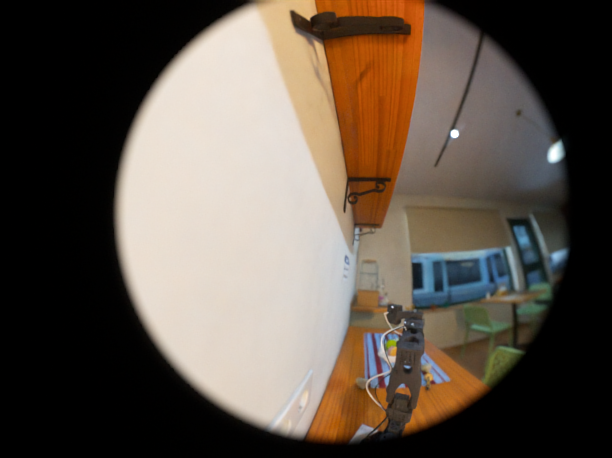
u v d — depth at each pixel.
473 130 1.074
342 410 0.128
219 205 0.054
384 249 2.041
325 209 0.254
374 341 0.558
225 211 0.058
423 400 0.125
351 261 0.842
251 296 0.071
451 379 0.167
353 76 0.214
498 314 1.009
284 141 0.110
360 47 0.153
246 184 0.073
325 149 0.237
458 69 0.588
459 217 2.025
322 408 0.130
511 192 1.688
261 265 0.086
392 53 0.154
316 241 0.208
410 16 0.076
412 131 1.373
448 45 0.438
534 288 0.653
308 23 0.078
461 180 1.880
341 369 0.311
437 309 1.419
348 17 0.077
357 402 0.156
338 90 0.247
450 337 1.120
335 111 0.296
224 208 0.057
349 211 0.647
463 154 1.431
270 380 0.059
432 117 1.139
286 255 0.122
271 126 0.088
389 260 1.937
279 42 0.060
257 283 0.080
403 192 2.493
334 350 0.341
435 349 0.382
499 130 0.894
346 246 0.571
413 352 0.143
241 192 0.069
